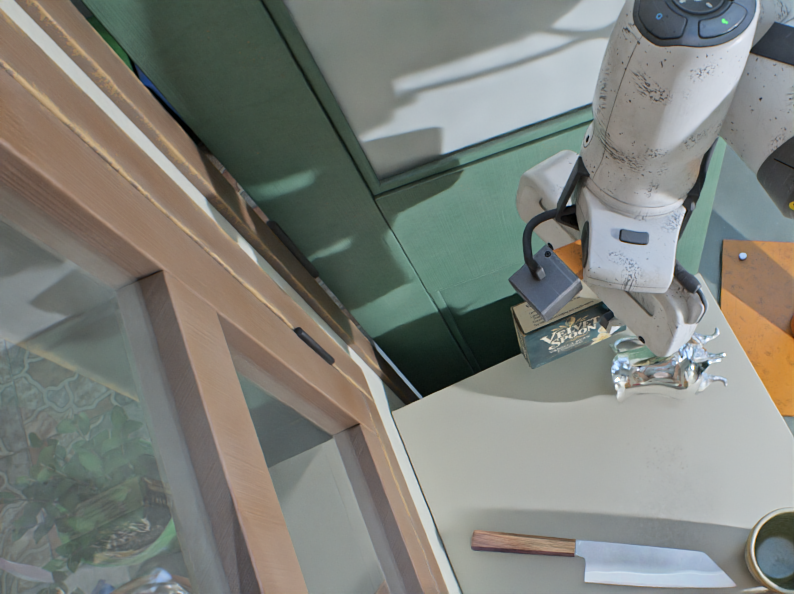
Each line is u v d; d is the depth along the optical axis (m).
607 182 0.495
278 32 0.488
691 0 0.404
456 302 0.935
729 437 0.842
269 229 0.649
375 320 0.884
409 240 0.756
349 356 0.747
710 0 0.404
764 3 0.434
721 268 1.808
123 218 0.354
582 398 0.869
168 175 0.447
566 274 0.562
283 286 0.643
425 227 0.744
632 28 0.410
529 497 0.839
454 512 0.841
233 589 0.325
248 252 0.580
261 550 0.341
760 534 0.784
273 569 0.344
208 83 0.503
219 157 0.566
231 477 0.344
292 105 0.544
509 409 0.872
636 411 0.859
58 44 0.391
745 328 1.747
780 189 0.474
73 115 0.350
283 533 0.375
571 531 0.824
